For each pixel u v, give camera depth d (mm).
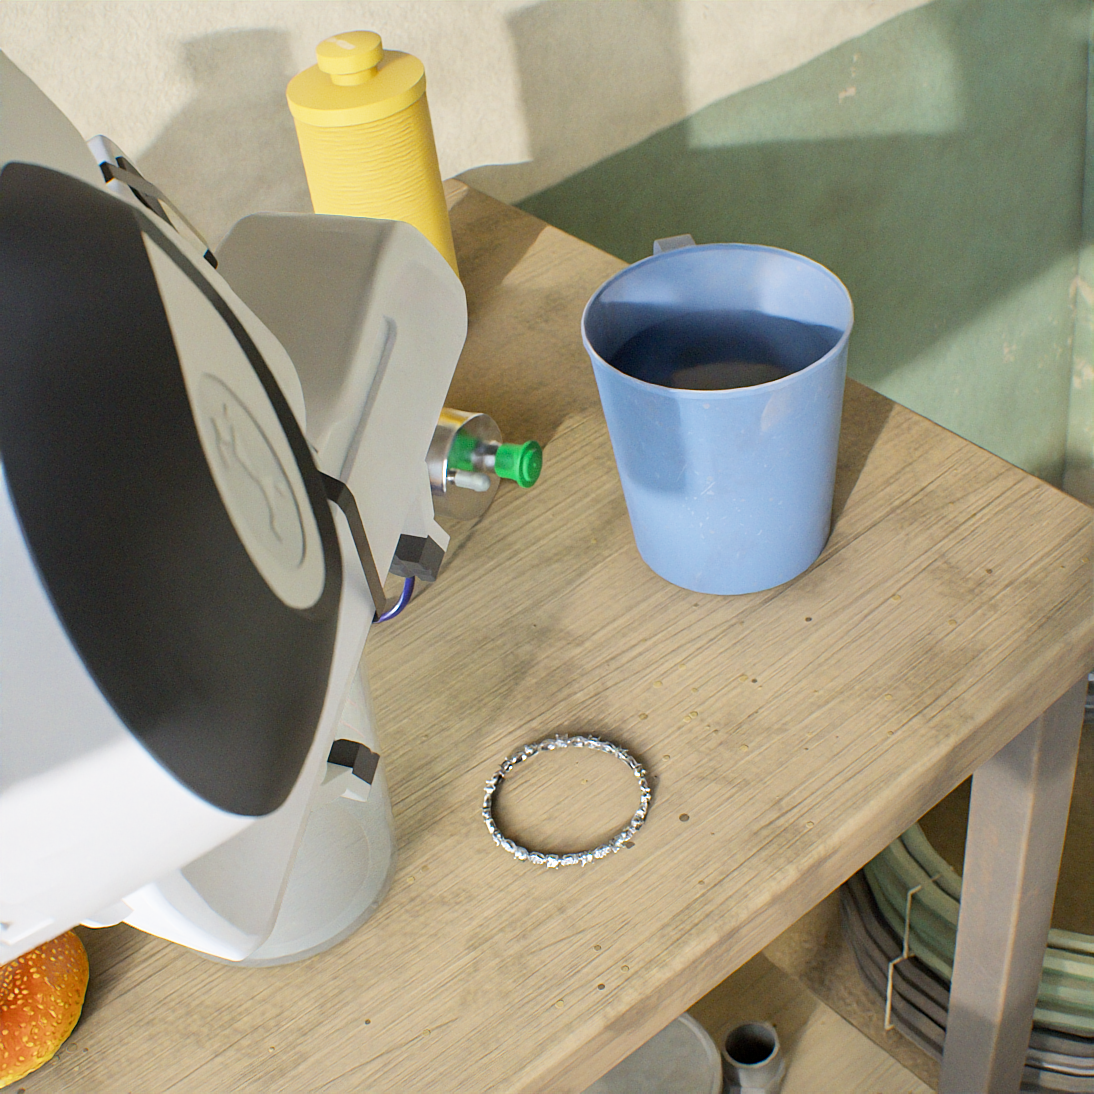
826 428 712
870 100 1350
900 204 1438
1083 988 1324
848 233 1409
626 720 709
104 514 225
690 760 688
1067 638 710
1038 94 1501
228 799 243
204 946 425
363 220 444
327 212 884
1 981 605
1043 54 1478
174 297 267
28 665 220
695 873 643
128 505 227
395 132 848
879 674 709
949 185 1472
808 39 1270
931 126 1417
